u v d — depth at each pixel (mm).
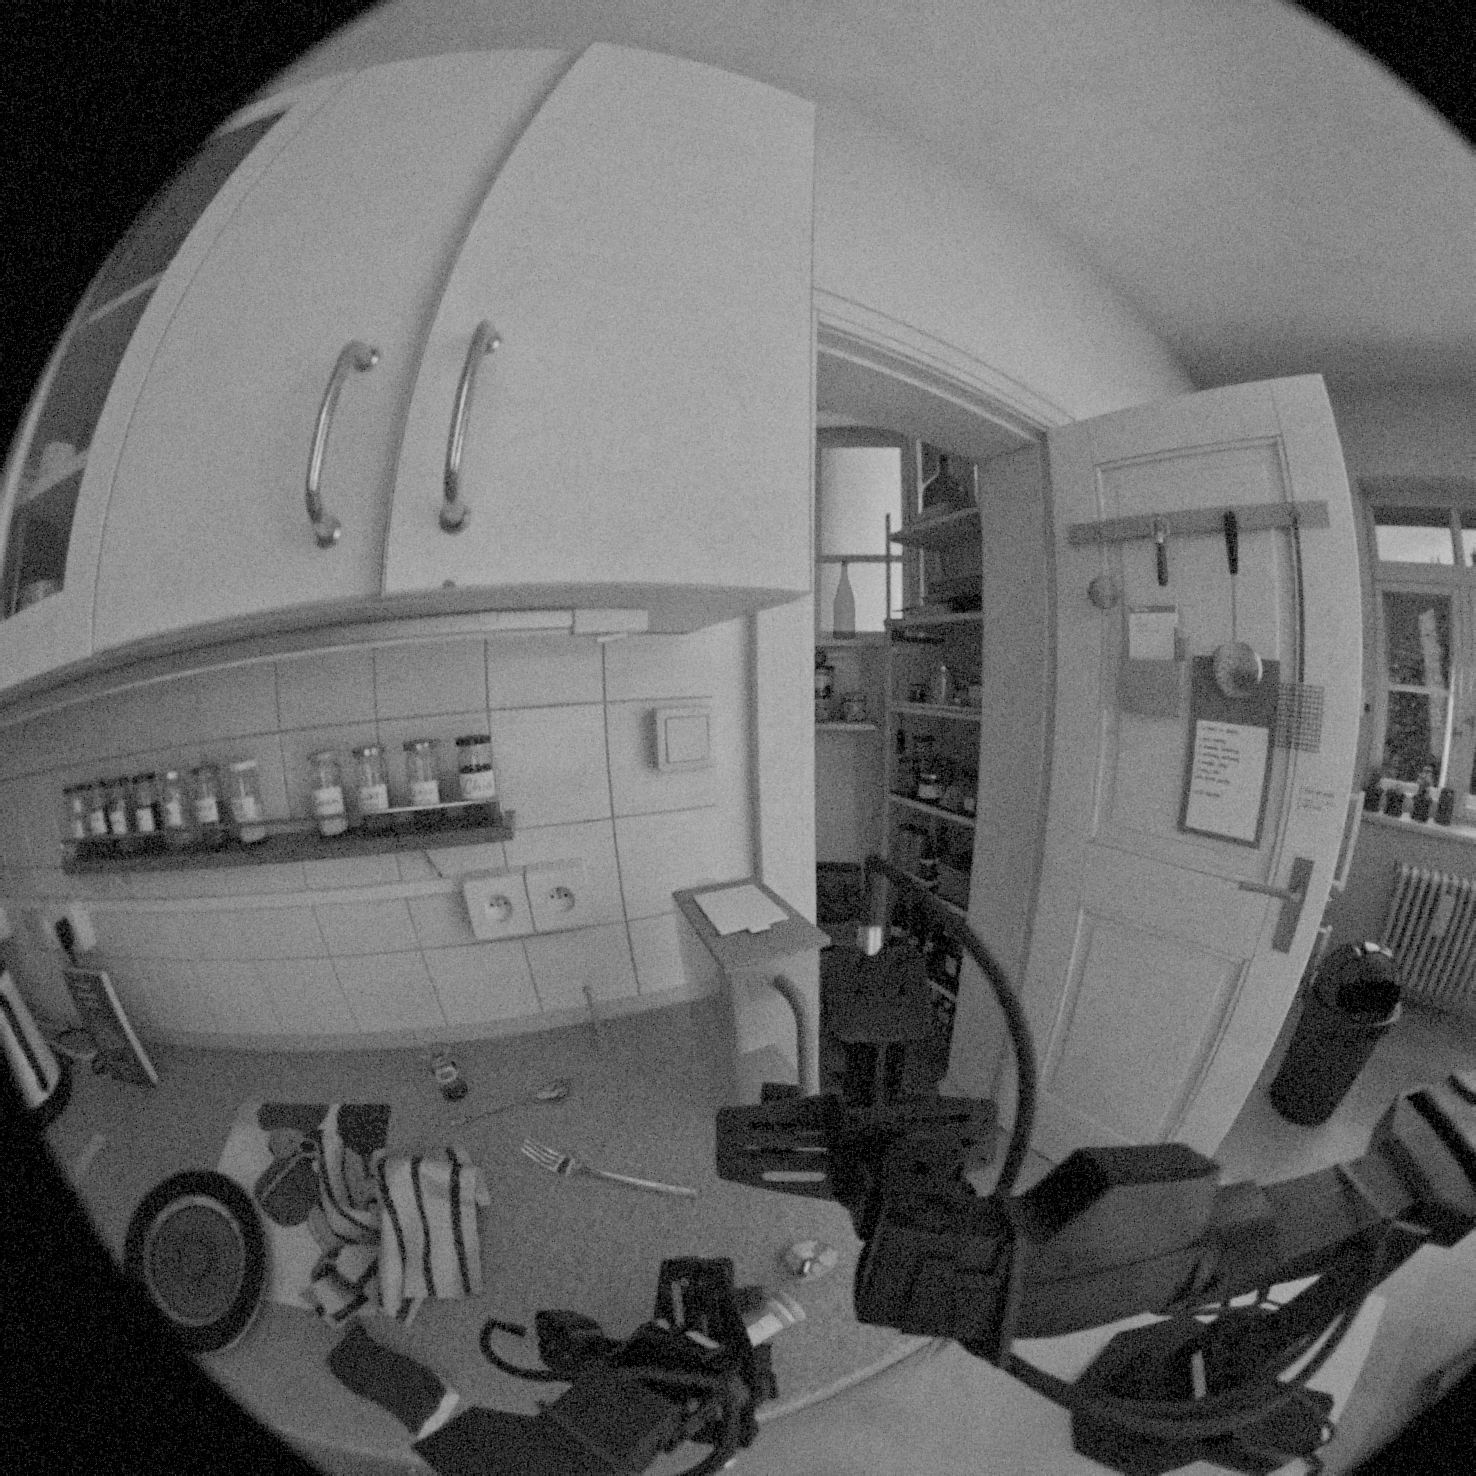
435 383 186
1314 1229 69
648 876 660
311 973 391
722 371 294
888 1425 170
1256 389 557
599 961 633
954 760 1772
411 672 458
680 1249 296
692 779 678
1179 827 855
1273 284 816
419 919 489
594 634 383
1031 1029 1188
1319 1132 828
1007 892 1299
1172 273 1017
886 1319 91
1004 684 1258
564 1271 242
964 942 186
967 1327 84
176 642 131
